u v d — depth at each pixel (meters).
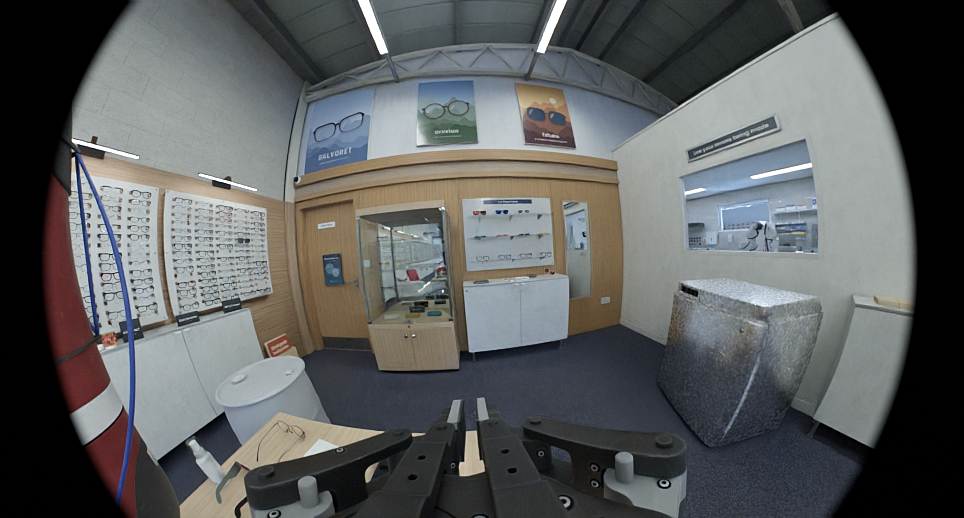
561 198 2.124
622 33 1.322
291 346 1.622
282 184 1.613
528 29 1.640
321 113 1.734
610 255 2.241
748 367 0.363
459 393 1.406
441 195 2.004
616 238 2.233
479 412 0.079
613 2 0.983
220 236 0.848
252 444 0.227
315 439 0.331
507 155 1.981
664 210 1.532
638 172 1.790
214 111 0.586
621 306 2.323
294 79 1.350
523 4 1.238
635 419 0.836
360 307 2.083
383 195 1.943
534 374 1.588
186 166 0.500
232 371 0.730
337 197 1.875
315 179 1.790
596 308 2.279
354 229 1.927
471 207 2.012
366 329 2.109
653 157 1.523
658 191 1.565
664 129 1.277
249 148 1.069
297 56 1.076
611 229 2.217
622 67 1.976
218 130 0.688
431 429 0.061
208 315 0.702
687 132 1.045
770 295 0.391
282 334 1.503
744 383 0.362
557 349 1.980
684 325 0.852
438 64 1.858
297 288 1.847
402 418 1.100
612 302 2.299
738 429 0.337
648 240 1.809
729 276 0.893
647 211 1.770
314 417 0.605
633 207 1.981
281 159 1.532
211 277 0.761
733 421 0.361
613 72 1.957
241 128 0.913
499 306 1.841
